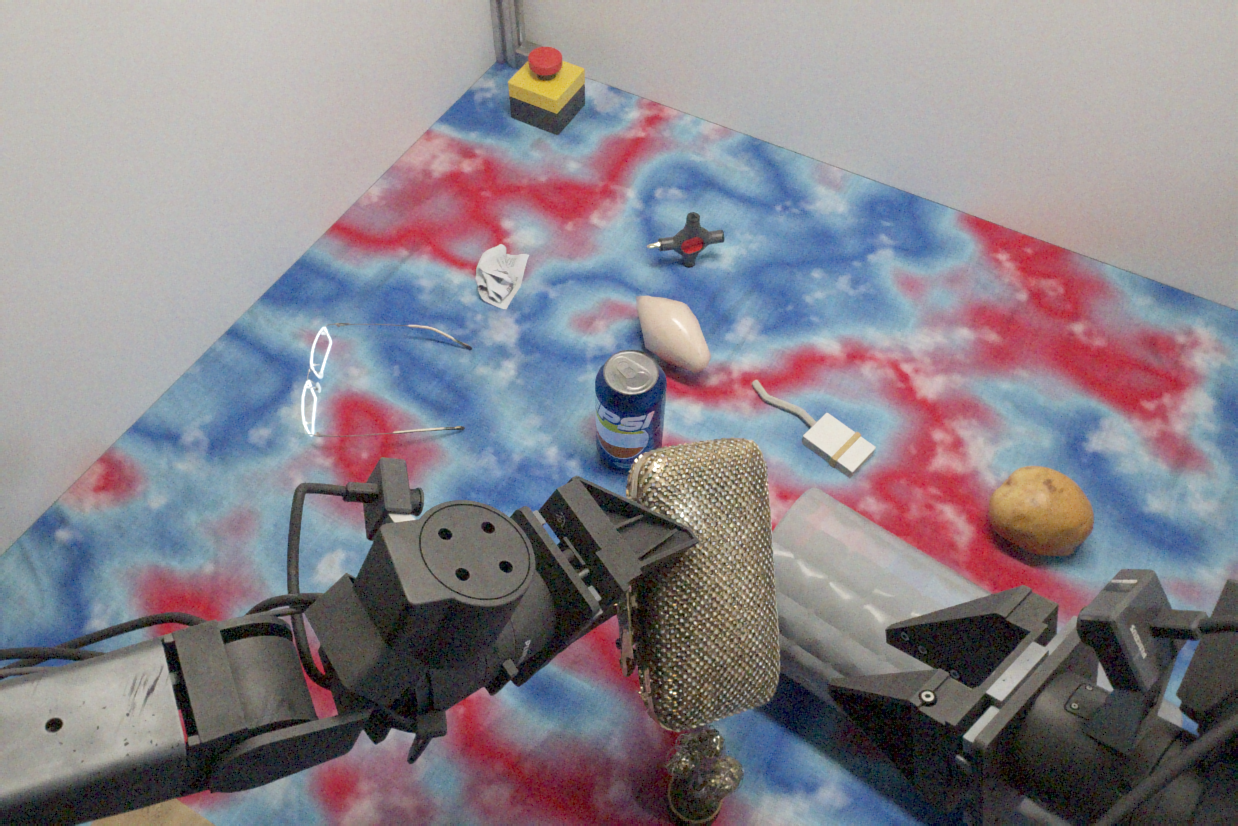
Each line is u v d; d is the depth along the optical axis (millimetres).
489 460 946
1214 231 1005
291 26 938
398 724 496
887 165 1143
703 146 1200
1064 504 844
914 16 995
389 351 1019
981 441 962
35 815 404
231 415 973
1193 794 405
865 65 1062
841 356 1020
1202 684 412
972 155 1078
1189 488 933
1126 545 899
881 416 977
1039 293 1070
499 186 1159
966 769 461
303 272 1080
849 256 1099
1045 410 983
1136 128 967
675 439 961
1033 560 890
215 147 915
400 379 999
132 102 813
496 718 806
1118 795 420
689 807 742
